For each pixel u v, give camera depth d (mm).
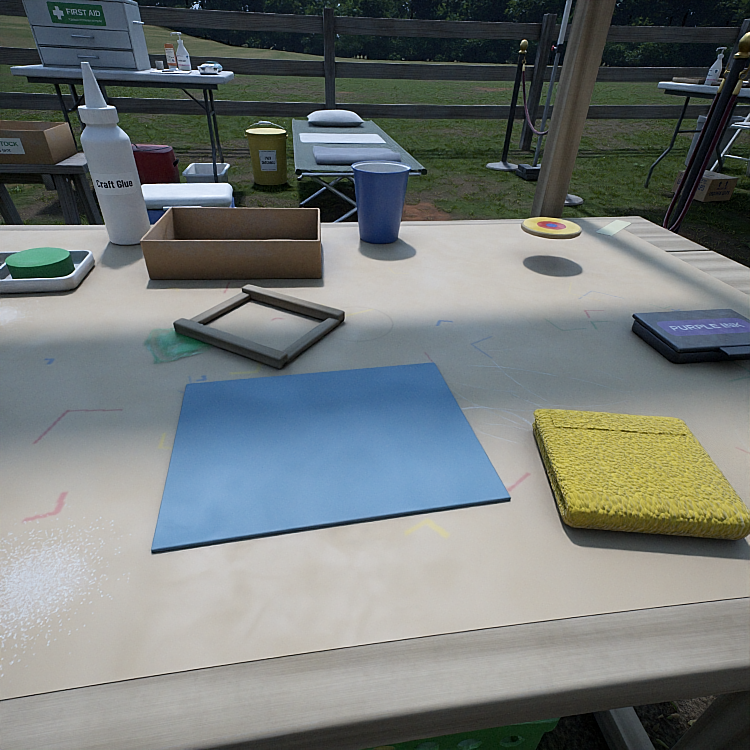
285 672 204
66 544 253
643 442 301
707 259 636
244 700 196
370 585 237
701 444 332
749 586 244
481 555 253
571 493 265
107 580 237
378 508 274
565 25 3707
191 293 509
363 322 466
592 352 430
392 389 370
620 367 411
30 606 226
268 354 391
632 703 219
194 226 630
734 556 258
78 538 256
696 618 230
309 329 451
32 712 192
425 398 362
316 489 284
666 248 670
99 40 3031
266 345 425
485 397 369
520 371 401
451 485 290
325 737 193
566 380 392
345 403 354
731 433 342
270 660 208
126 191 590
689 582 245
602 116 5580
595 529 270
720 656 216
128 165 582
